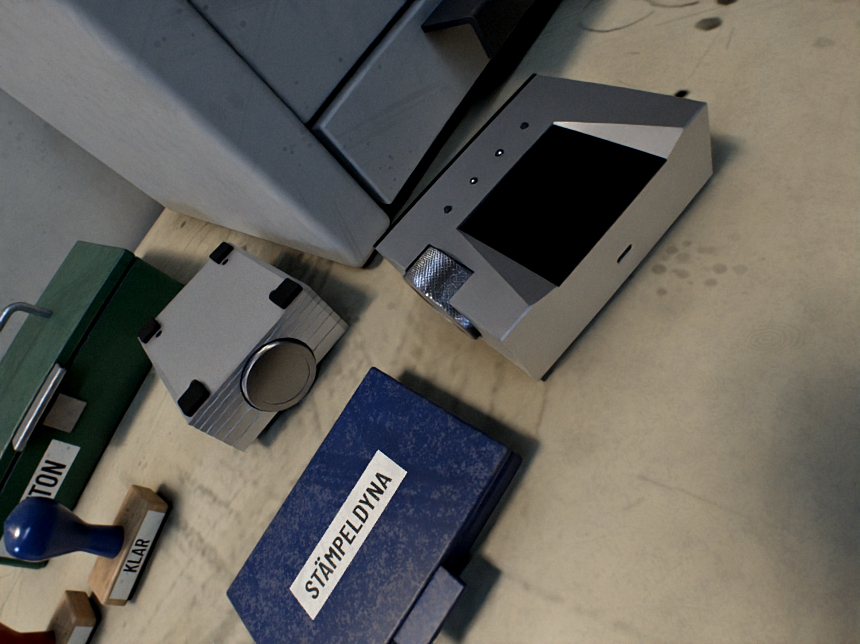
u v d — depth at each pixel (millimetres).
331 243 217
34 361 297
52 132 406
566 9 268
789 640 92
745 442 118
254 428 208
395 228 184
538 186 156
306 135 189
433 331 198
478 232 160
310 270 271
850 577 91
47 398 259
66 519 194
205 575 199
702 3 208
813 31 166
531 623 125
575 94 167
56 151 413
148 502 222
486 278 146
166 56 142
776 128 156
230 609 182
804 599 94
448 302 151
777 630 94
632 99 150
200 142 171
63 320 299
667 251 158
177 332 235
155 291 315
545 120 168
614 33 232
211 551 204
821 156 142
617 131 148
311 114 189
